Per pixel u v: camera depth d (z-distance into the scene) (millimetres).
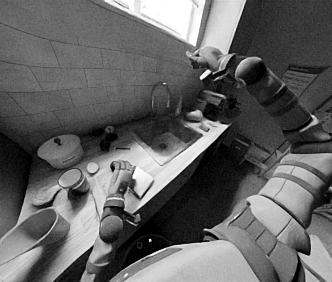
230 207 1216
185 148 680
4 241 174
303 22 1030
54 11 302
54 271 199
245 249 100
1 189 265
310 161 155
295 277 90
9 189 281
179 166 553
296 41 1096
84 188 338
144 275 69
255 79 185
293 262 94
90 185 382
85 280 167
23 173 347
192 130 905
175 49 772
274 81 171
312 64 1072
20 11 273
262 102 202
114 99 643
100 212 288
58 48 344
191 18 798
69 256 216
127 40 515
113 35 457
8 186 282
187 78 1070
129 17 444
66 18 324
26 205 275
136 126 798
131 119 830
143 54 617
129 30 492
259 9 820
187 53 315
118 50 508
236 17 665
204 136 856
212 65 264
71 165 426
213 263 76
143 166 512
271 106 195
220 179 1569
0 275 196
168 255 100
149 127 881
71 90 451
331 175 140
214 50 262
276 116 198
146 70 695
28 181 329
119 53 519
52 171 384
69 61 389
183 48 821
